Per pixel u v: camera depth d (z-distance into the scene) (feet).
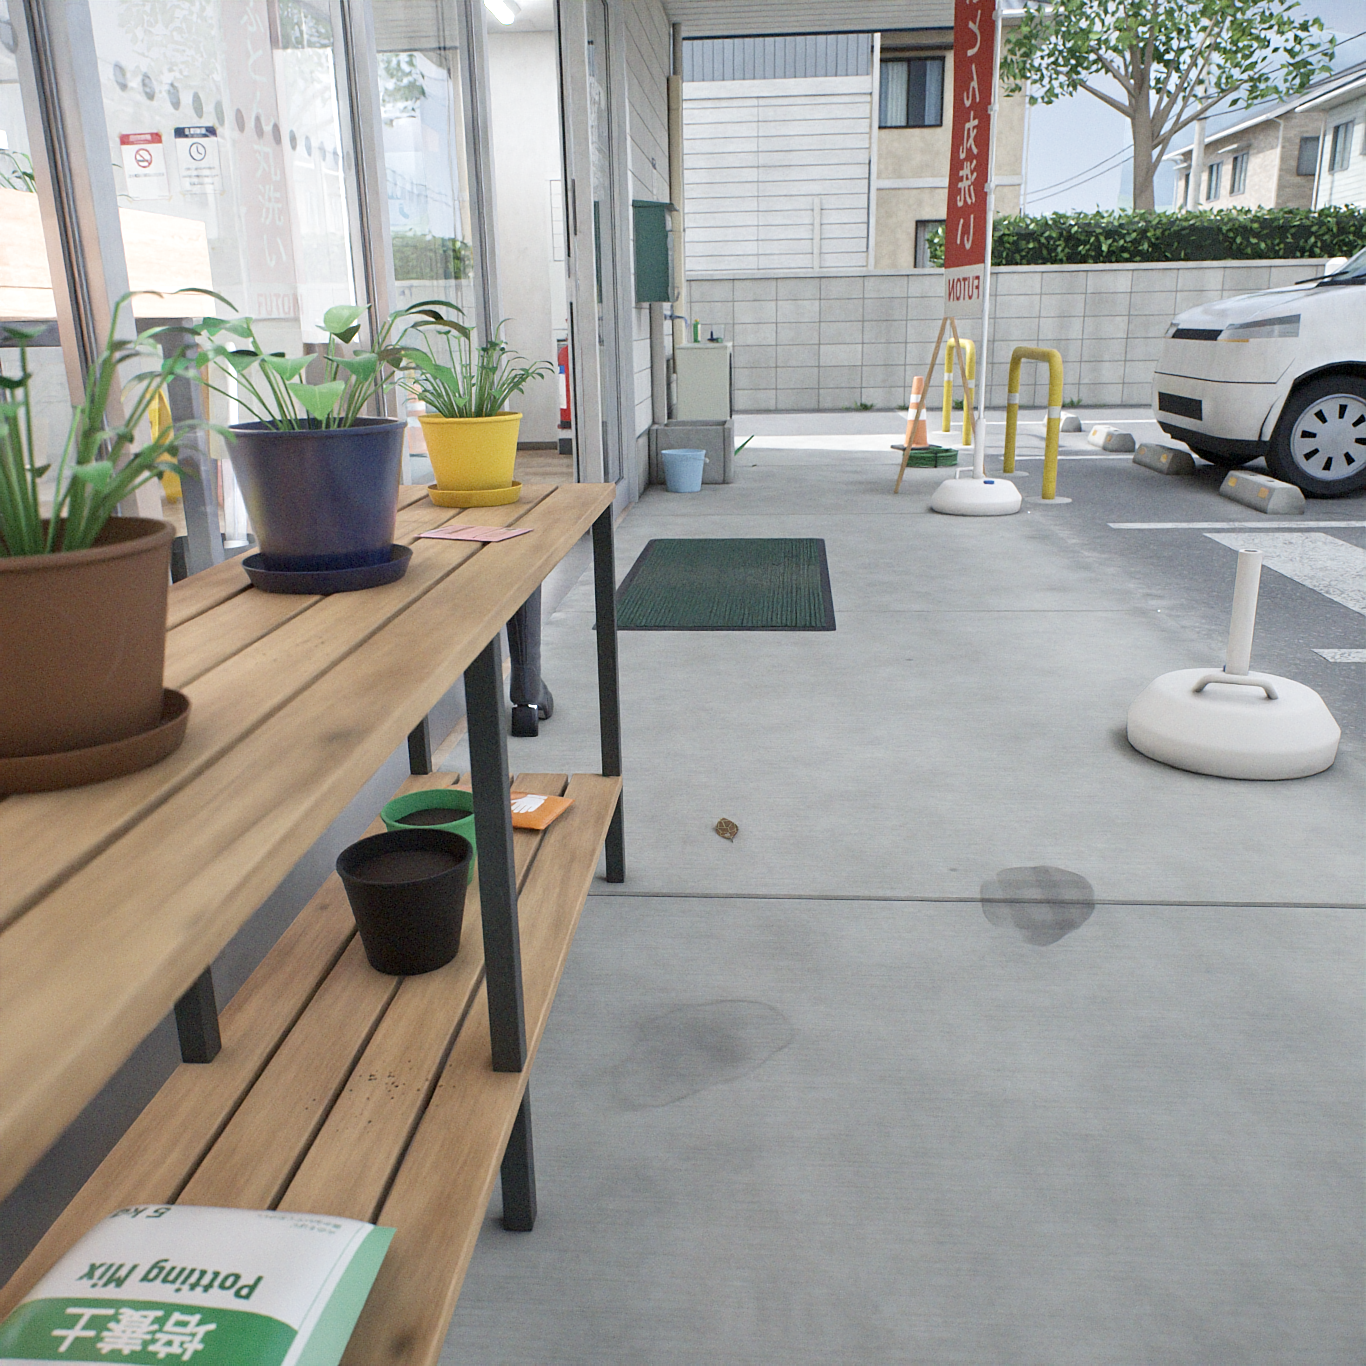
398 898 4.089
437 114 9.274
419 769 6.137
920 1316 3.500
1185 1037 4.813
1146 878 6.165
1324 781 7.373
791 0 23.437
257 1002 4.099
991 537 15.621
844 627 11.264
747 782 7.554
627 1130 4.331
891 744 8.168
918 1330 3.452
